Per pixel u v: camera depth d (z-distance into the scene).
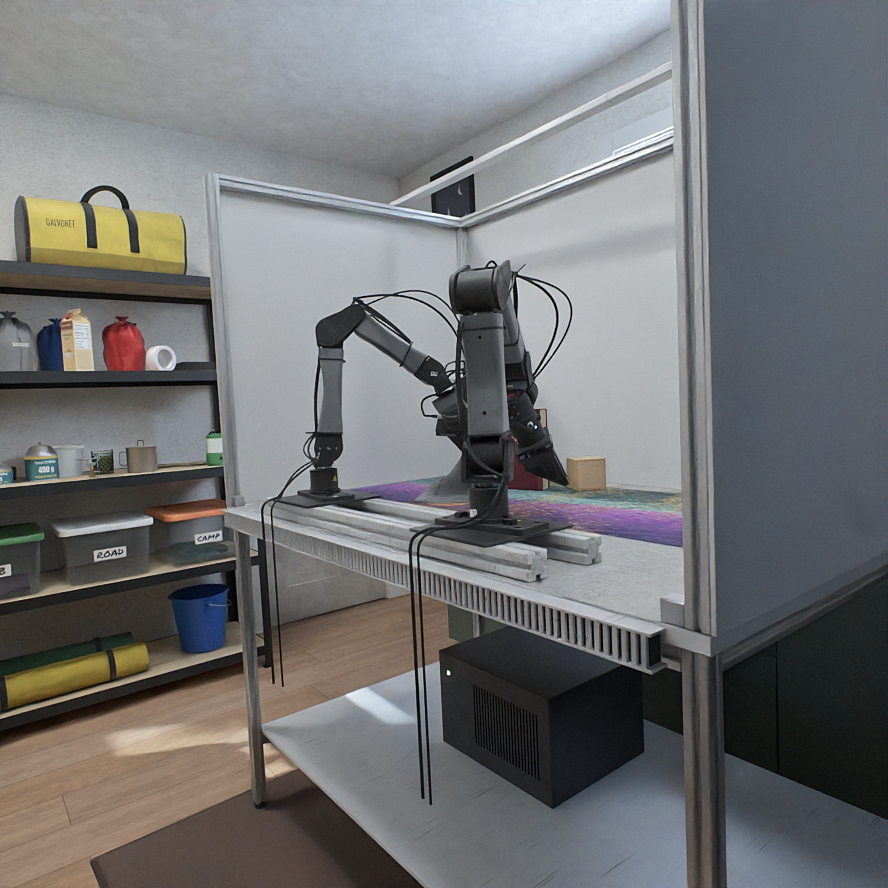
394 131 3.088
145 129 2.885
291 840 1.660
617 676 1.517
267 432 1.831
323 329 1.438
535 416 1.260
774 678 1.668
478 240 2.192
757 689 1.706
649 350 1.701
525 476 1.764
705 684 0.672
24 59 2.328
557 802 1.395
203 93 2.636
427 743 0.972
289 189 1.824
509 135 3.008
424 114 2.923
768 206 0.695
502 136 3.044
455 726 1.642
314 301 1.913
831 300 0.800
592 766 1.467
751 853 1.228
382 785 1.506
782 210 0.715
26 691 2.295
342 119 2.933
